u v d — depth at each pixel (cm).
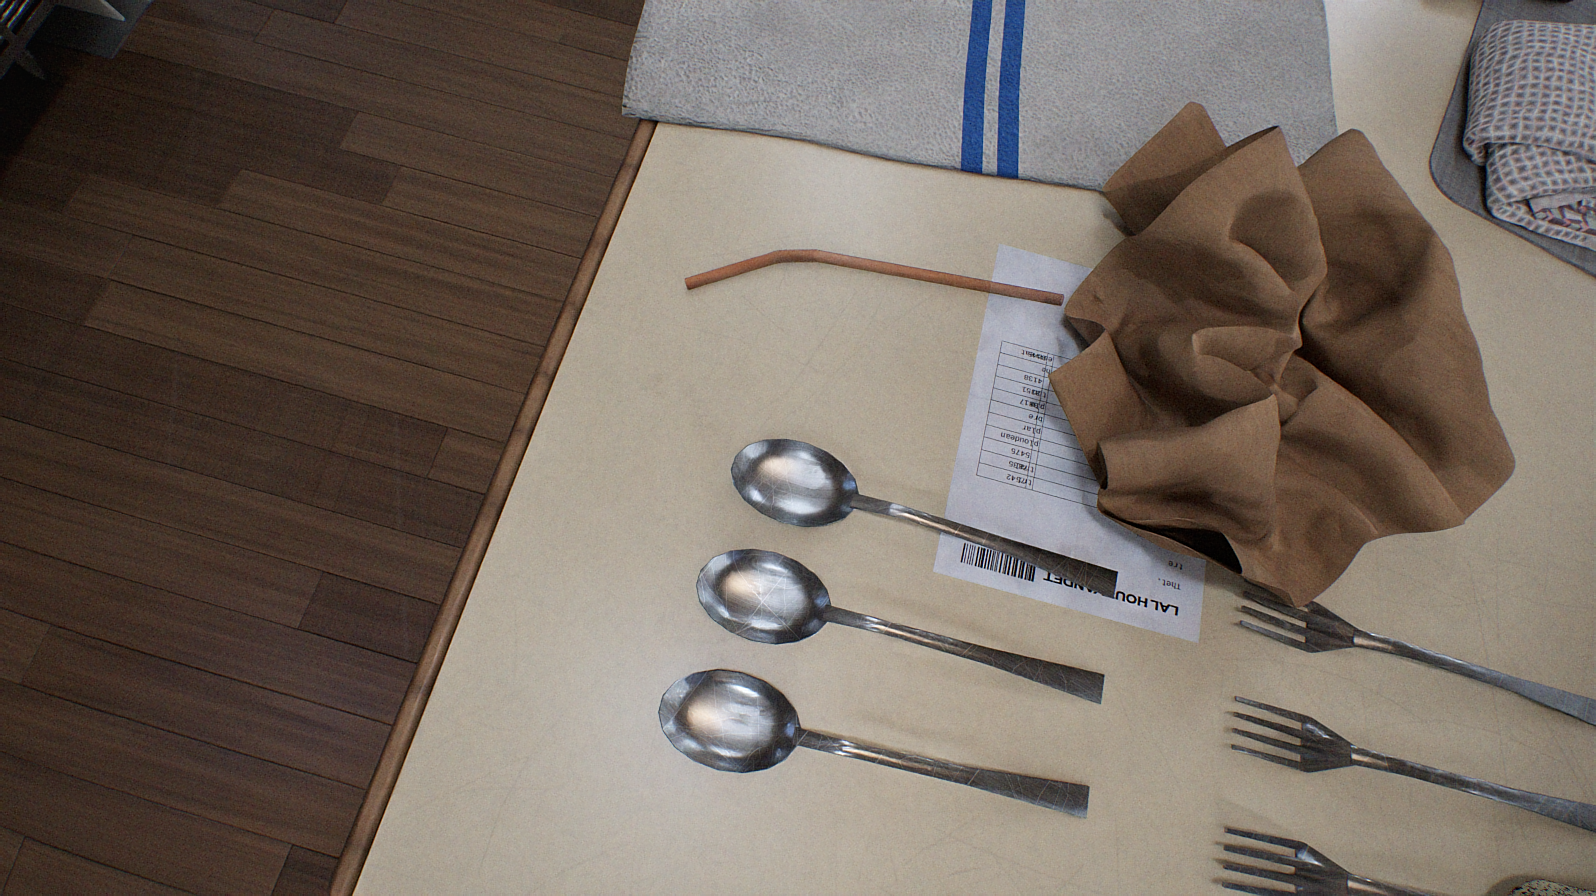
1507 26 42.3
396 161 124.6
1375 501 33.5
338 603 102.3
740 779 29.8
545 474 33.1
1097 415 33.1
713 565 31.7
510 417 112.3
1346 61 44.3
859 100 40.0
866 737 30.7
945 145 39.7
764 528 33.1
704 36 40.3
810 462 33.9
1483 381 31.4
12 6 106.9
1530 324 39.4
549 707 30.1
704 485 33.5
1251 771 31.3
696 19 40.6
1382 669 33.1
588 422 34.0
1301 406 33.3
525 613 31.2
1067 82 41.5
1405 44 45.1
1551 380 38.4
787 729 30.1
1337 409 32.8
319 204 121.1
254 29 130.9
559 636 31.0
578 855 28.6
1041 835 30.0
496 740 29.6
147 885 90.4
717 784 29.7
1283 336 30.8
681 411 34.4
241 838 92.7
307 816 94.1
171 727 96.0
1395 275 33.4
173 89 125.9
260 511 105.3
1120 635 32.7
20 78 124.5
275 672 99.0
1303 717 31.9
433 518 106.8
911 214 38.7
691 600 31.9
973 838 29.8
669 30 40.2
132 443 106.9
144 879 90.6
